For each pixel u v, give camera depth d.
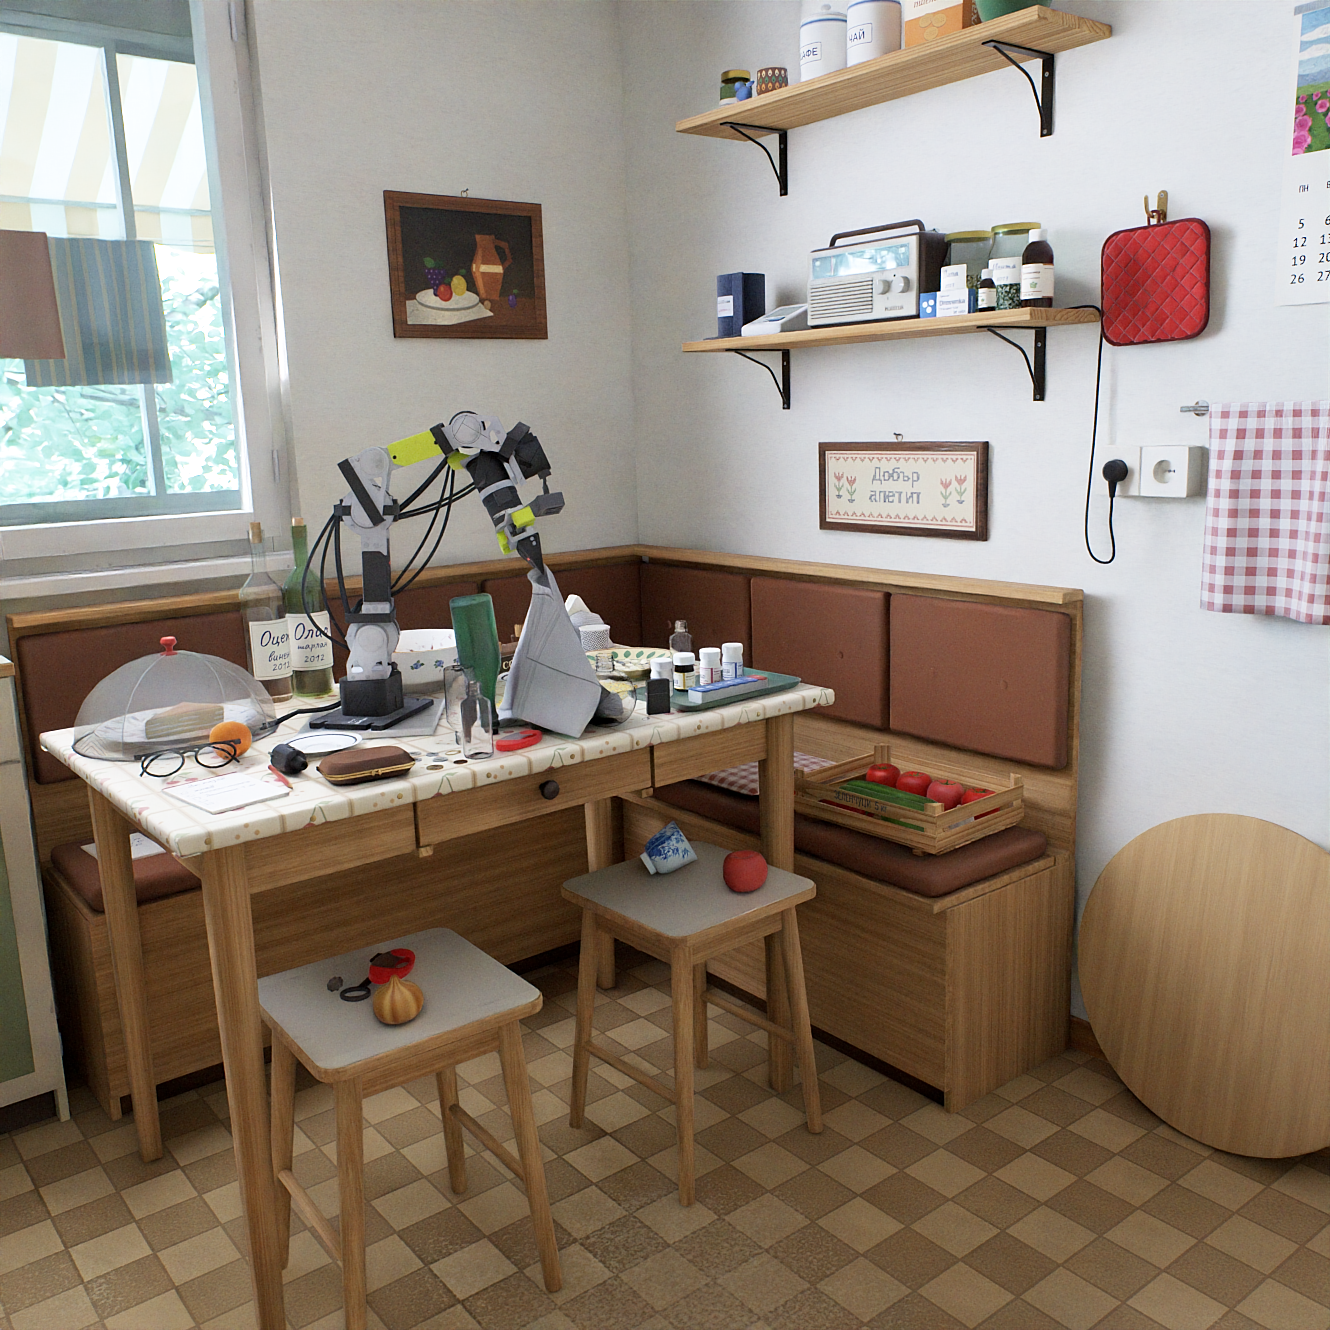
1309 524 1.863
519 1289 1.787
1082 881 2.343
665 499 3.165
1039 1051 2.333
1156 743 2.180
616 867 2.167
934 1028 2.162
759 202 2.748
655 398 3.137
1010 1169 2.028
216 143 2.520
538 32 2.902
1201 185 1.976
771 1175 2.031
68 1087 2.380
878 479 2.580
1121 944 2.210
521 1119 1.725
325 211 2.649
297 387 2.662
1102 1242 1.847
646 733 1.891
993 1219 1.906
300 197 2.613
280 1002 1.705
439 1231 1.920
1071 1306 1.720
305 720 2.033
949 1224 1.897
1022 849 2.225
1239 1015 2.042
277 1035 1.649
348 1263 1.590
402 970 1.768
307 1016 1.662
